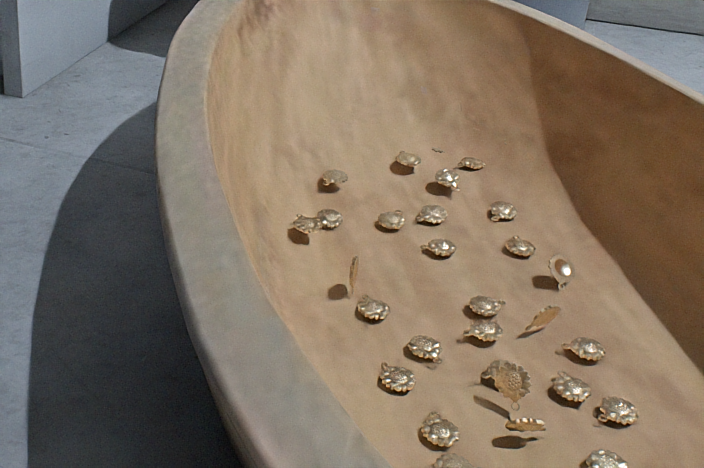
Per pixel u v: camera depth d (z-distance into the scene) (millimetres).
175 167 389
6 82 695
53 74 728
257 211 479
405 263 468
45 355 434
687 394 382
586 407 378
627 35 832
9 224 536
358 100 586
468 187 531
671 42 818
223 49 516
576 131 513
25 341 442
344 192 526
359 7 623
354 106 583
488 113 559
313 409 259
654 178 464
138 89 711
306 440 250
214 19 533
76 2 744
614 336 416
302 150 545
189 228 348
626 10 851
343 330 418
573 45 527
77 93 703
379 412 371
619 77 495
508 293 447
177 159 394
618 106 493
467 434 363
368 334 416
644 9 845
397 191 531
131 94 703
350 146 560
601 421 370
